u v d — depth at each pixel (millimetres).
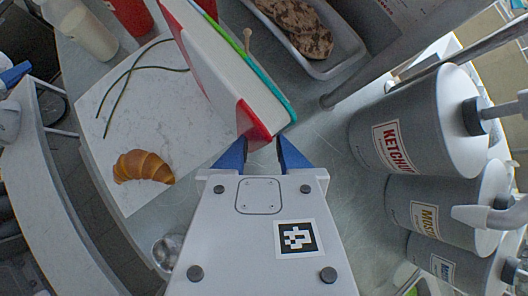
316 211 74
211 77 126
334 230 64
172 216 293
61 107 1150
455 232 154
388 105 225
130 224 285
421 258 260
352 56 311
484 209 60
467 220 69
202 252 58
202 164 308
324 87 340
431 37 101
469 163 130
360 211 316
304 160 135
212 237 64
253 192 89
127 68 317
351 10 322
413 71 352
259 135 121
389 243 311
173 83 319
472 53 148
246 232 67
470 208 69
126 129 303
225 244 62
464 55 161
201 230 67
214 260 55
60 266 362
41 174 397
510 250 121
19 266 611
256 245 61
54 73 822
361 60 357
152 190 294
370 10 283
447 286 303
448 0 72
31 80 453
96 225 1066
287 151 150
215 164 134
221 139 313
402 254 309
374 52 346
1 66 259
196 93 320
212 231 67
